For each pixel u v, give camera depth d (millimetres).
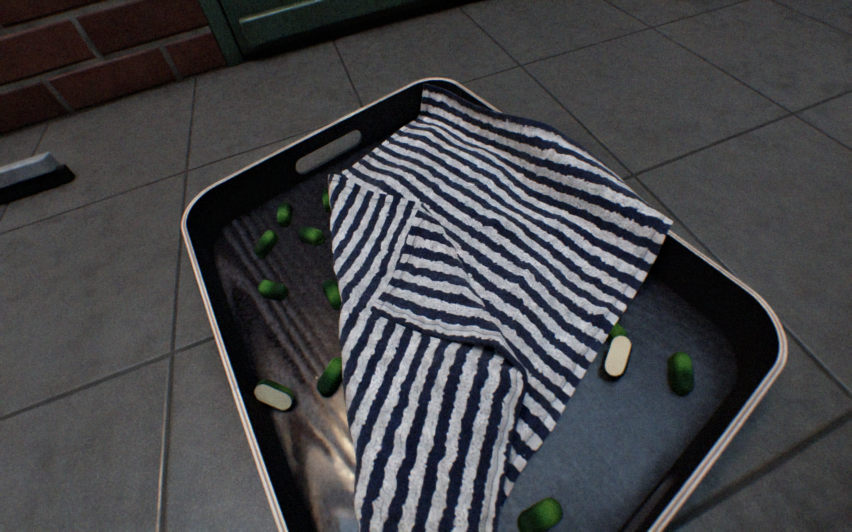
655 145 502
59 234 505
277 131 599
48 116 686
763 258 386
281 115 626
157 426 339
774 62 597
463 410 283
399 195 447
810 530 253
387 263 400
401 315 346
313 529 273
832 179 440
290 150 465
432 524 251
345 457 301
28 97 654
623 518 260
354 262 401
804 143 481
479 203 428
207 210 438
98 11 611
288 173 483
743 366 305
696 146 495
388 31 777
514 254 382
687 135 509
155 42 672
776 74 577
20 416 355
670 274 355
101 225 508
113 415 348
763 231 405
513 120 444
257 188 468
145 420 343
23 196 565
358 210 444
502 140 472
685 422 293
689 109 542
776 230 405
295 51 763
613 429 295
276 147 574
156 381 366
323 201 462
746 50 625
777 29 659
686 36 668
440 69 666
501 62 663
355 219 438
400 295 362
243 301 399
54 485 315
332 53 741
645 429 293
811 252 384
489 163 465
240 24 690
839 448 280
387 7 763
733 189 445
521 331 332
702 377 311
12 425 350
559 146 411
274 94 669
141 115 673
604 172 384
